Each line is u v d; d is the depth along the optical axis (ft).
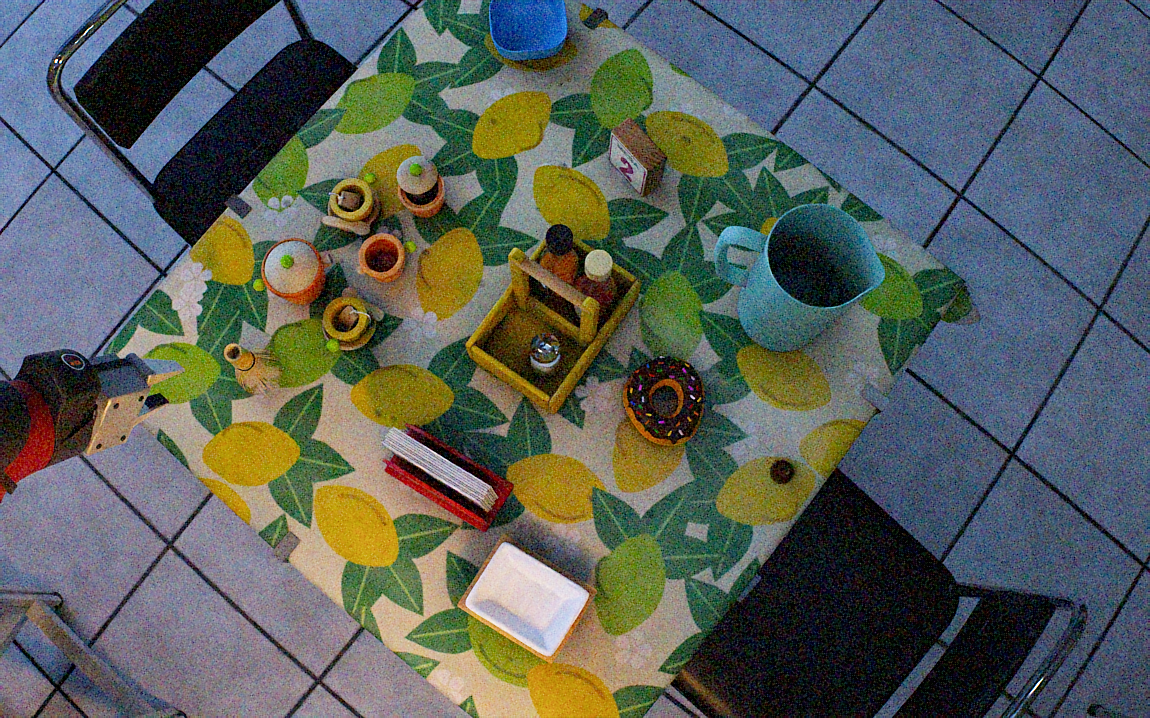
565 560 3.797
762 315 3.690
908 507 6.296
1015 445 6.393
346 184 4.012
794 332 3.670
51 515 6.221
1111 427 6.424
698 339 4.003
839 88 6.988
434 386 3.950
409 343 3.989
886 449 6.384
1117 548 6.227
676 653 3.717
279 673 6.017
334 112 4.224
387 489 3.852
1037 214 6.784
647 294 4.044
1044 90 7.026
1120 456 6.377
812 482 3.873
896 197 6.795
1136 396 6.477
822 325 3.597
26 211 6.730
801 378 3.969
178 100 6.933
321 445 3.890
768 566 4.736
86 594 6.104
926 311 4.040
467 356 3.979
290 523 3.817
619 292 4.021
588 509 3.843
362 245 3.943
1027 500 6.307
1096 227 6.770
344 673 6.026
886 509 6.293
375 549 3.799
